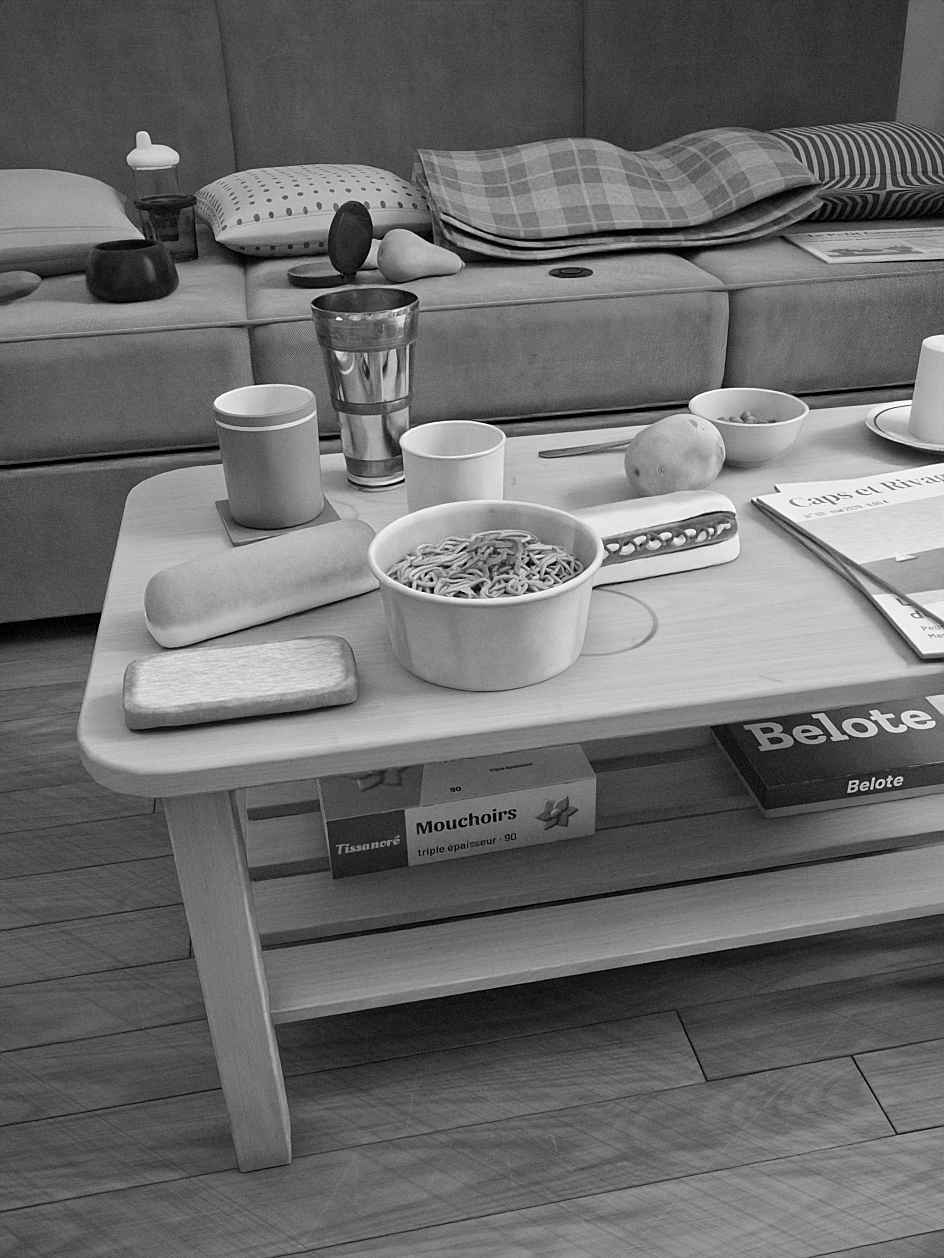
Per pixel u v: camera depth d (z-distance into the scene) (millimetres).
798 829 956
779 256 1575
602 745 1070
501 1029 958
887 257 1530
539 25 1958
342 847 903
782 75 2068
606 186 1629
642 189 1647
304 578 762
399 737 648
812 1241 789
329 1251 793
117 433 1409
